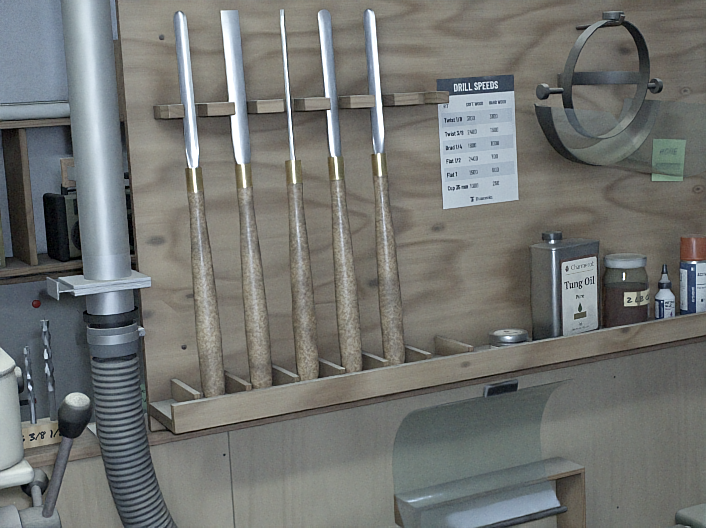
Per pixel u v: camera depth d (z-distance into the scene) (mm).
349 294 1710
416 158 1821
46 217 3080
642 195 2046
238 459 1736
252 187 1641
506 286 1930
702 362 2161
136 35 1590
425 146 1826
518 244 1932
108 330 1526
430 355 1751
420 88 1810
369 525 1857
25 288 3207
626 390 2081
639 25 2000
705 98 2090
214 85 1651
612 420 2074
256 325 1644
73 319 3280
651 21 2011
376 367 1737
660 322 1945
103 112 1489
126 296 1535
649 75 1913
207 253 1609
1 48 3116
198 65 1636
